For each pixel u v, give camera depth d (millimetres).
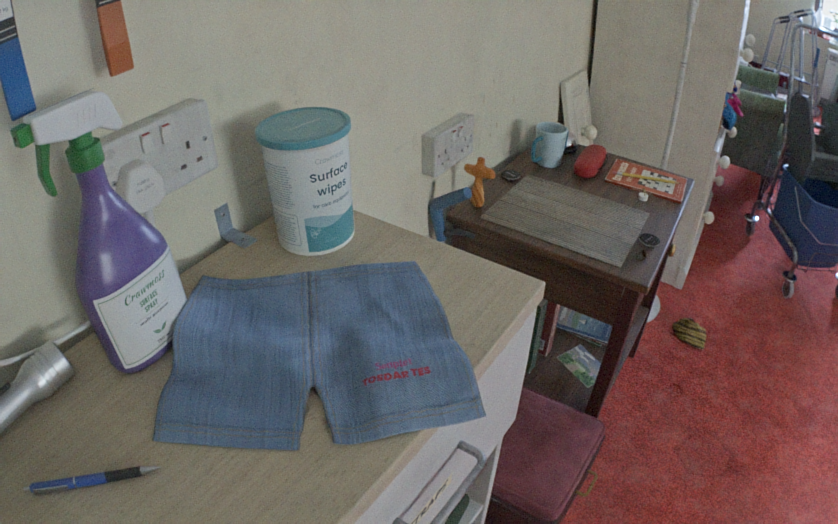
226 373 482
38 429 413
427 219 1122
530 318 592
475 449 526
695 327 1631
